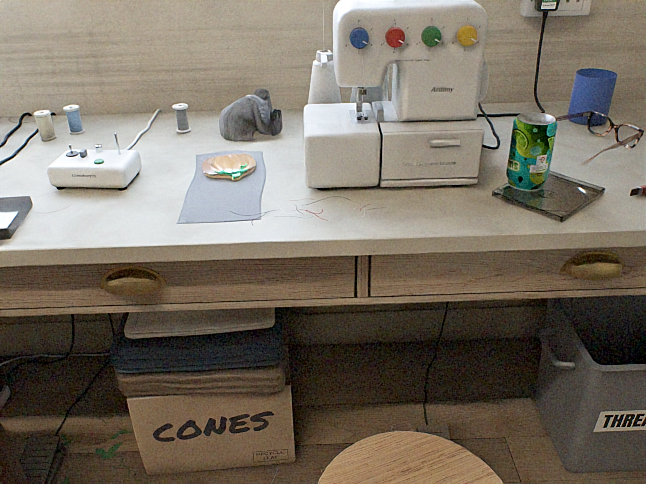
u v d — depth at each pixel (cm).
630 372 120.0
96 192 100.9
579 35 135.6
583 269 93.0
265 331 125.2
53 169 99.7
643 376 120.8
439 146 95.1
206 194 99.3
